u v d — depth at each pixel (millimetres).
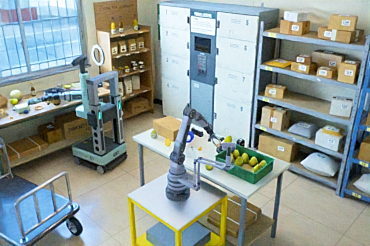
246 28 4232
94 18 5250
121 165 4638
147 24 5994
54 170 4539
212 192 2909
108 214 3742
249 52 4299
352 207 3818
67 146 5125
